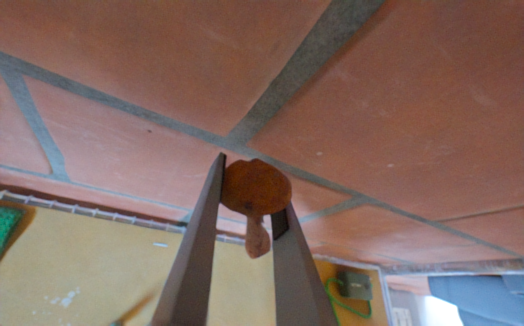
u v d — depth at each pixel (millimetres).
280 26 95
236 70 115
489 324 585
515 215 249
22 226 272
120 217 335
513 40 91
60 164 234
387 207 261
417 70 106
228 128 157
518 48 93
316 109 133
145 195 292
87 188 290
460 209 244
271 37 99
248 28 96
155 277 318
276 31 96
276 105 136
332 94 122
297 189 237
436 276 664
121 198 308
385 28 91
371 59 103
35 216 282
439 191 211
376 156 170
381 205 257
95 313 271
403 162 174
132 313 288
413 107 125
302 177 217
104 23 100
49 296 258
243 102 134
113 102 146
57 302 259
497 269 398
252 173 102
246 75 117
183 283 51
